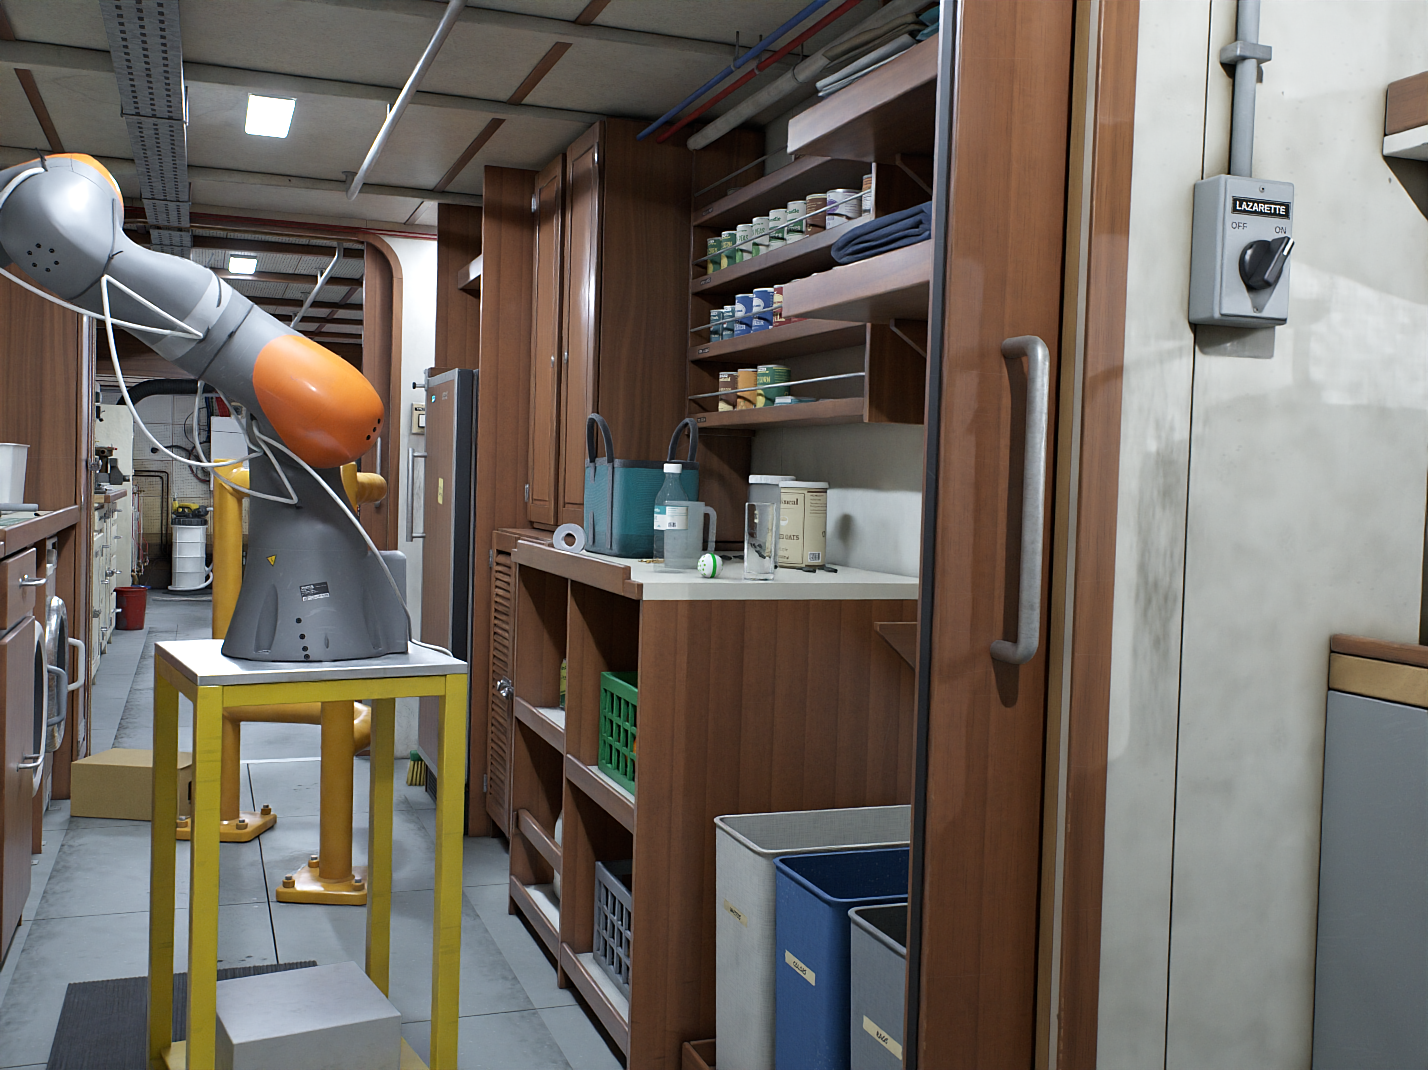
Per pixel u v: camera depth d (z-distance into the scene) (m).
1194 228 1.107
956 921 1.116
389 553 2.130
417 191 4.422
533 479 3.995
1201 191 1.100
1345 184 1.162
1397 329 1.188
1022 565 1.072
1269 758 1.163
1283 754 1.167
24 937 3.120
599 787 2.625
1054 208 1.116
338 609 2.025
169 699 2.156
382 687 1.974
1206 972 1.150
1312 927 1.186
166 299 1.875
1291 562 1.161
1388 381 1.187
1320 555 1.171
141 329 1.850
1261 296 1.094
